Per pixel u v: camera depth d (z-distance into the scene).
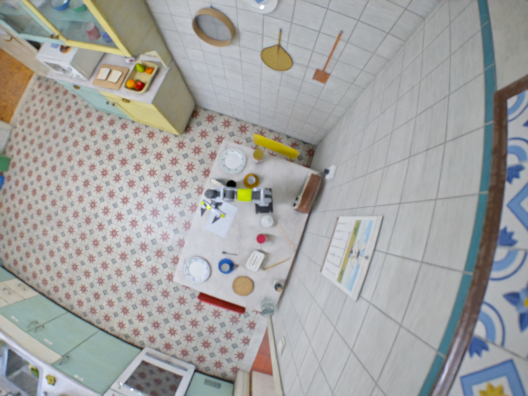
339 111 1.663
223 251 1.576
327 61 1.183
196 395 1.714
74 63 1.363
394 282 0.509
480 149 0.363
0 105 2.360
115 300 2.184
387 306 0.496
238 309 1.529
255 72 1.533
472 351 0.240
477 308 0.263
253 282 1.565
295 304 1.236
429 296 0.382
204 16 1.108
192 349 2.170
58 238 2.220
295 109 1.876
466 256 0.328
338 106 1.603
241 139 2.461
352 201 0.979
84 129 2.386
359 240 0.764
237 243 1.592
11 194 2.234
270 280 1.572
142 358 1.876
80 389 1.248
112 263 2.232
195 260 1.550
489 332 0.229
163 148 2.408
